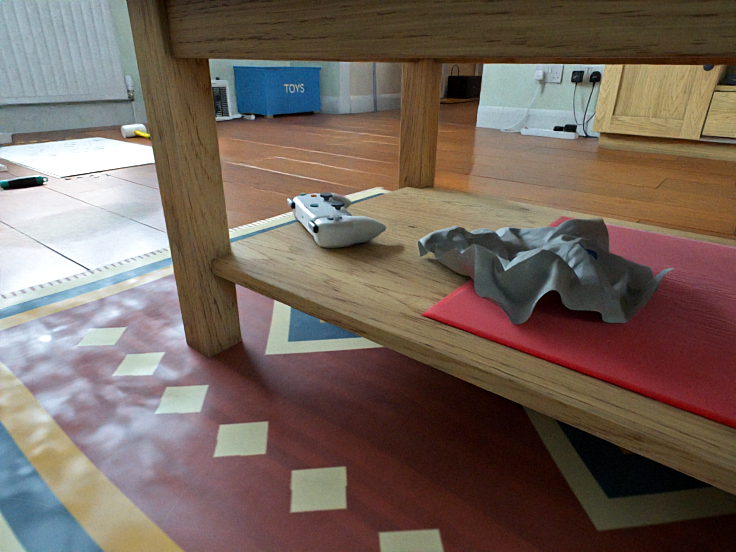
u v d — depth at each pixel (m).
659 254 0.554
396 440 0.443
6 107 2.311
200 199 0.499
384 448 0.434
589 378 0.334
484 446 0.438
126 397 0.496
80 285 0.734
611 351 0.363
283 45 0.350
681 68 1.826
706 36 0.202
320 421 0.466
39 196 1.256
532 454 0.429
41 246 0.916
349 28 0.310
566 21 0.232
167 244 0.932
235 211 1.146
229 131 2.513
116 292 0.715
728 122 1.785
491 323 0.401
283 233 0.615
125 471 0.403
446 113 3.609
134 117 2.739
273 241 0.587
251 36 0.367
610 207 1.212
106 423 0.458
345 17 0.309
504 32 0.252
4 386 0.505
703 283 0.480
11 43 2.199
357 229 0.560
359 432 0.453
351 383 0.522
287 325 0.637
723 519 0.369
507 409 0.485
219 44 0.392
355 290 0.461
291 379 0.528
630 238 0.605
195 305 0.544
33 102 2.321
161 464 0.412
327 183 1.428
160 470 0.406
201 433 0.449
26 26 2.224
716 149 1.872
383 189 1.325
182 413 0.475
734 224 1.088
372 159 1.803
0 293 0.728
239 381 0.524
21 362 0.548
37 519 0.357
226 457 0.422
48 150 1.886
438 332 0.390
